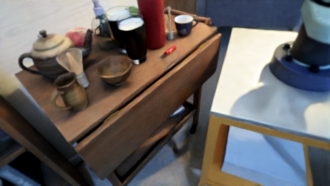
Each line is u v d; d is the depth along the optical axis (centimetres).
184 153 109.1
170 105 63.3
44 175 74.1
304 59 44.8
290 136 40.6
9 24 60.4
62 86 39.8
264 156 70.9
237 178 75.8
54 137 92.2
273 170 67.0
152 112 56.5
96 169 48.3
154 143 91.8
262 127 42.0
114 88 50.7
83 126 42.5
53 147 87.6
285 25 140.2
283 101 44.2
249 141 75.8
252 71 52.9
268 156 70.7
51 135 90.4
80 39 60.5
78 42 60.4
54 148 88.2
